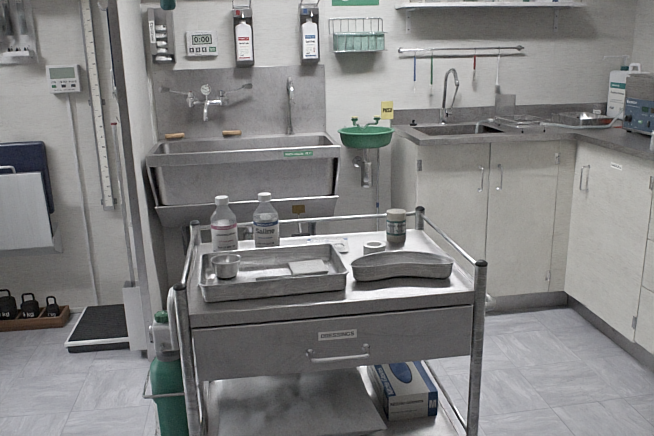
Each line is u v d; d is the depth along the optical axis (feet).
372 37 9.588
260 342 3.781
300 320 3.793
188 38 9.450
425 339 3.946
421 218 5.180
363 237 5.052
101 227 10.148
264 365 3.828
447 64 10.253
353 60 10.010
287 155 8.719
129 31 8.197
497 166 9.190
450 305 3.947
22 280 10.192
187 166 8.613
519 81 10.516
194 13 9.455
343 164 10.463
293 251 4.476
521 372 8.224
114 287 10.461
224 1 9.471
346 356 3.755
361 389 4.708
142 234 8.277
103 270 10.352
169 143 9.580
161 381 4.369
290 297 3.890
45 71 9.359
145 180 8.832
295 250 4.477
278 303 3.804
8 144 9.421
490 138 8.923
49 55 9.305
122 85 7.686
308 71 9.908
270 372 3.848
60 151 9.719
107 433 7.122
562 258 9.795
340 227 10.764
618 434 6.830
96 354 9.013
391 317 3.866
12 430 7.187
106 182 9.850
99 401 7.787
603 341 8.982
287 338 3.800
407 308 3.880
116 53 7.571
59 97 9.495
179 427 4.482
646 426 6.947
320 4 9.694
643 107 8.537
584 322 9.613
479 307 3.927
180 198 8.766
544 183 9.381
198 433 3.885
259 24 9.642
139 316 8.639
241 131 9.860
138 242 8.264
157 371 4.377
